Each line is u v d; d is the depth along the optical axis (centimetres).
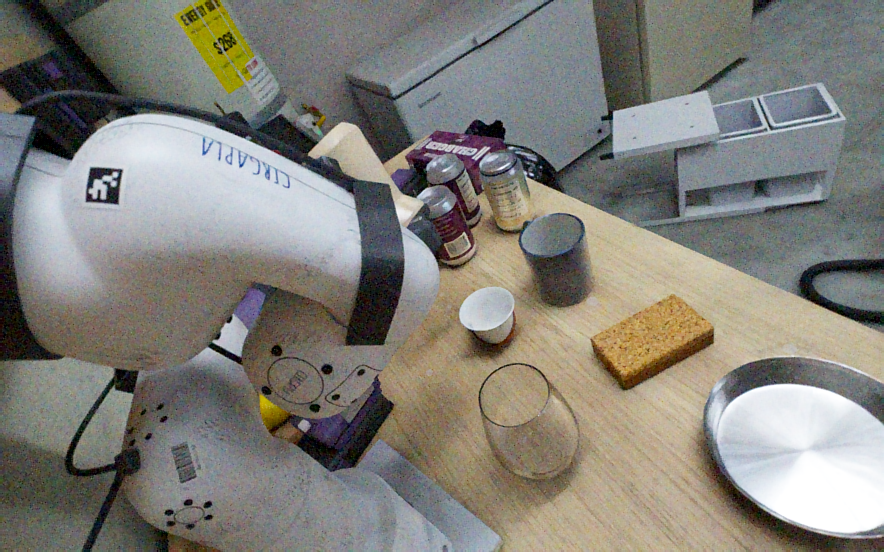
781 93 164.6
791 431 39.3
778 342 46.2
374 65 201.5
